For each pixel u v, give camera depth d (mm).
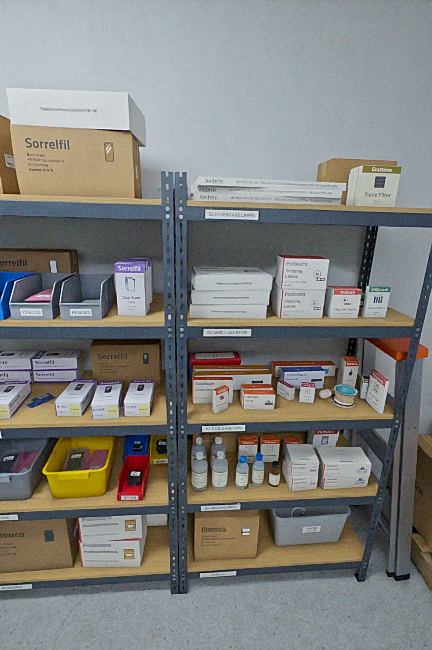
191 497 1427
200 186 1064
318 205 1074
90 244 1514
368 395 1442
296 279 1199
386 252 1638
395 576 1646
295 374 1517
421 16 1346
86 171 1048
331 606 1535
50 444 1575
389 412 1376
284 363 1669
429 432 2006
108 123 1013
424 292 1195
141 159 1424
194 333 1175
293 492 1468
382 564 1730
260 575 1659
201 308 1200
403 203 1572
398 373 1347
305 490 1481
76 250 1457
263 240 1572
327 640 1410
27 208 1007
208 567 1541
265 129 1427
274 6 1297
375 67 1389
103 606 1509
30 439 1652
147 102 1361
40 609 1490
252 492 1462
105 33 1280
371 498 1485
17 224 1463
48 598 1534
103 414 1271
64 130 1007
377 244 1622
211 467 1565
